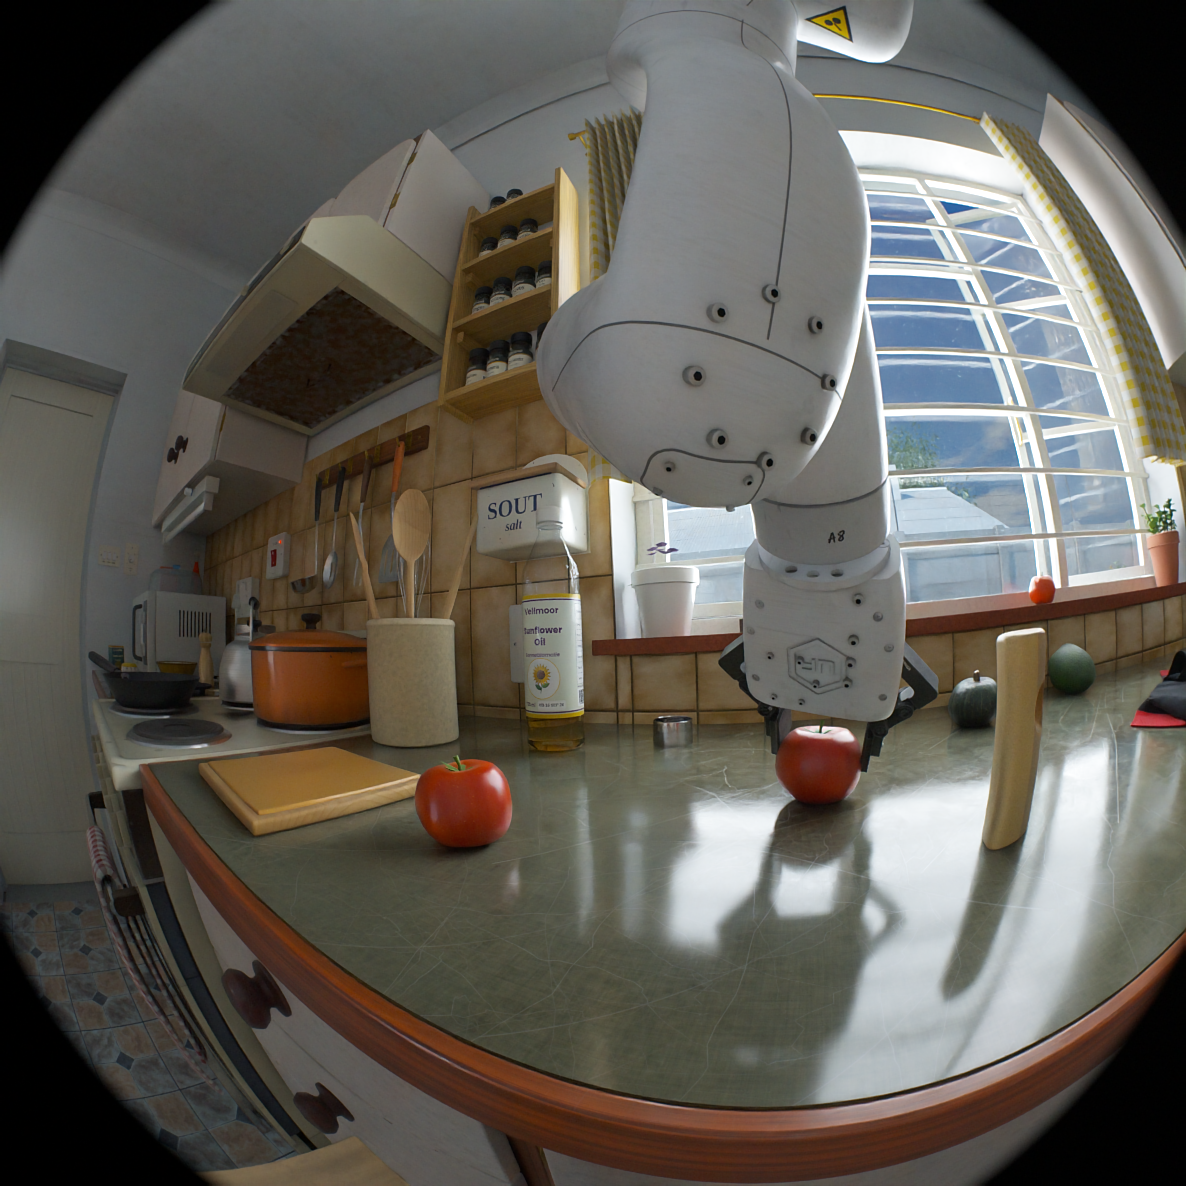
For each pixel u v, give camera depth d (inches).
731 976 4.85
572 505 26.78
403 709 20.53
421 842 9.91
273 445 39.01
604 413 4.09
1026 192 16.57
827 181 2.80
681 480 4.20
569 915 7.02
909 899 5.42
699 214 2.92
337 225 19.69
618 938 6.22
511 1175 4.16
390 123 35.79
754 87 2.35
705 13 2.55
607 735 23.88
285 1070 8.55
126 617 41.06
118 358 33.68
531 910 7.17
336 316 25.65
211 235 40.54
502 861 9.25
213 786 10.04
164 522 43.51
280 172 36.12
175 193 26.06
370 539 37.07
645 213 3.01
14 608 19.85
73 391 28.15
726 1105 2.45
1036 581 19.59
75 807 26.57
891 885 6.08
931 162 21.49
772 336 3.41
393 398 38.17
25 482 20.90
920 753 13.27
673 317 3.32
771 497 7.60
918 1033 2.46
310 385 33.60
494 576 31.51
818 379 3.74
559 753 20.13
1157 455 10.27
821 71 22.63
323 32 14.29
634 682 27.20
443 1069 3.23
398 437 36.01
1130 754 5.20
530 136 36.43
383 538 36.36
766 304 3.27
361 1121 6.14
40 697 24.18
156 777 9.48
